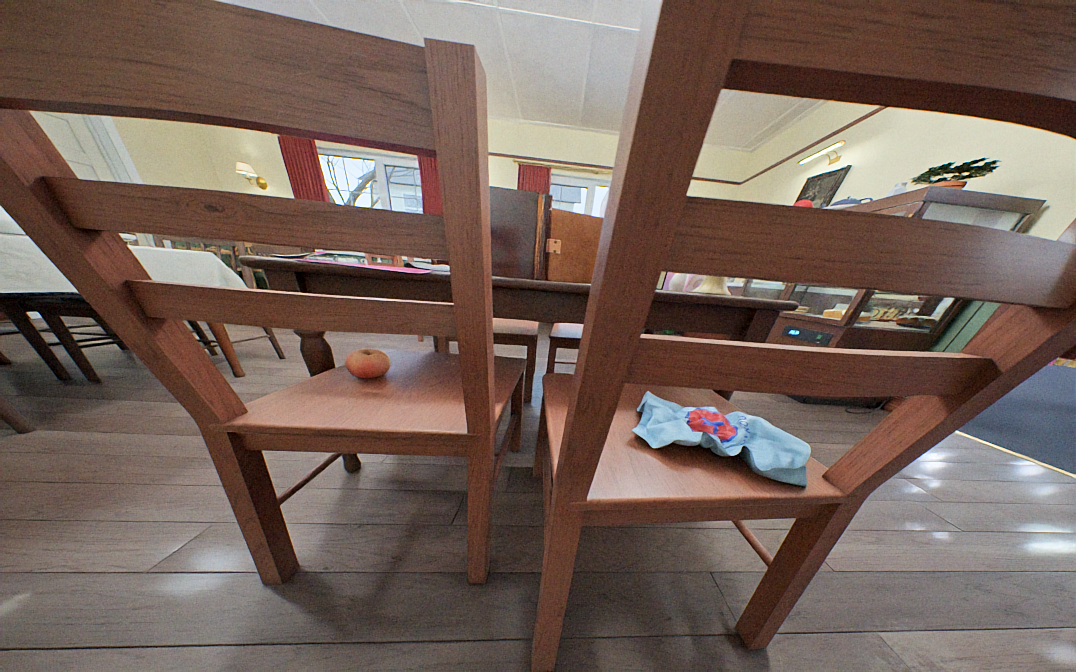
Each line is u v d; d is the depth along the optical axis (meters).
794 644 0.472
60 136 2.099
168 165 2.599
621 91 2.296
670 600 0.523
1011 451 1.226
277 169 2.963
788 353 0.200
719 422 0.433
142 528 0.574
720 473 0.357
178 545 0.547
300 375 1.403
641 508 0.307
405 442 0.415
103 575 0.487
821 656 0.459
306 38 0.182
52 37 0.176
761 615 0.440
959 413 0.261
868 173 1.855
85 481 0.675
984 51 0.110
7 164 0.213
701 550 0.631
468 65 0.190
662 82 0.111
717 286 0.583
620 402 0.551
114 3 0.168
